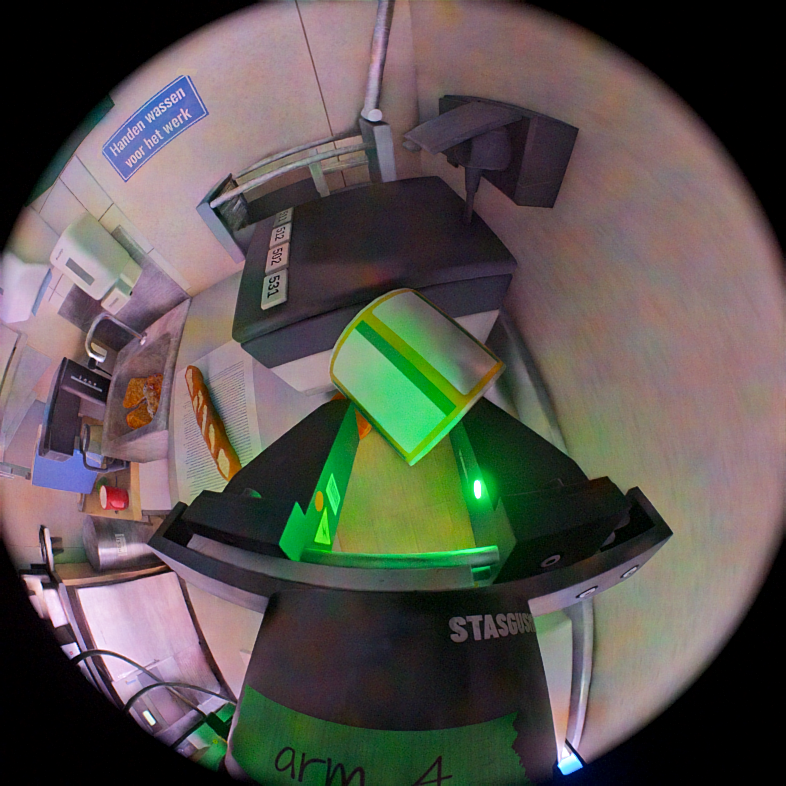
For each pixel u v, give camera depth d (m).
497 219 0.212
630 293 0.096
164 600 0.707
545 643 0.126
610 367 0.134
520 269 0.214
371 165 0.242
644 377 0.102
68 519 0.453
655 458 0.097
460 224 0.173
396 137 0.268
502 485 0.059
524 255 0.197
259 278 0.176
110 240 0.182
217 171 0.227
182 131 0.122
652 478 0.099
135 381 0.469
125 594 0.469
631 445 0.121
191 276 0.406
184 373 0.362
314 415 0.106
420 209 0.185
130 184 0.140
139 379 0.480
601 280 0.117
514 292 0.243
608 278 0.110
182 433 0.320
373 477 0.269
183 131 0.123
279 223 0.198
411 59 0.119
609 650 0.090
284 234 0.188
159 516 1.114
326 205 0.206
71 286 0.188
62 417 0.225
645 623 0.064
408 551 0.237
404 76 0.151
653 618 0.059
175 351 0.388
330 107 0.191
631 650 0.062
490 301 0.198
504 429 0.084
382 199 0.198
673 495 0.077
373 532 0.248
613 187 0.068
